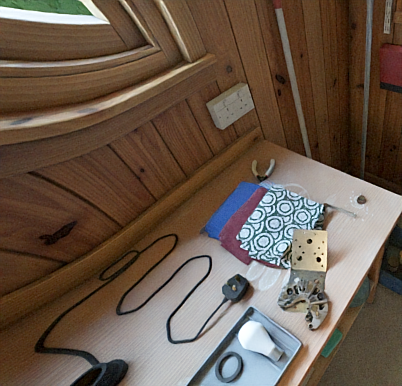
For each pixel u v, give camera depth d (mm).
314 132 1393
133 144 679
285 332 581
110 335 619
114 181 675
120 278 704
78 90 585
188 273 702
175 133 766
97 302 670
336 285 657
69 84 576
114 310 652
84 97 593
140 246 765
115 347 602
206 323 603
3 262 620
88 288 696
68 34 585
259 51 902
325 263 678
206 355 572
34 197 593
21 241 616
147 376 561
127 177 698
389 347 1305
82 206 646
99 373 558
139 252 739
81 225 661
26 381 601
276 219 720
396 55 1195
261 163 965
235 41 814
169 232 792
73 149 585
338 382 1224
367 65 1194
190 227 799
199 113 806
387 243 1614
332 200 831
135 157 696
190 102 768
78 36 592
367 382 1216
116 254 735
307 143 1258
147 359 579
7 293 650
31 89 556
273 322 590
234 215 743
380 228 754
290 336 580
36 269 652
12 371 616
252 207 752
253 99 965
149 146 716
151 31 642
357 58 1380
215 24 736
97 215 676
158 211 795
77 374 588
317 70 1213
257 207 729
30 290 651
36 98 561
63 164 595
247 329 549
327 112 1426
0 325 659
